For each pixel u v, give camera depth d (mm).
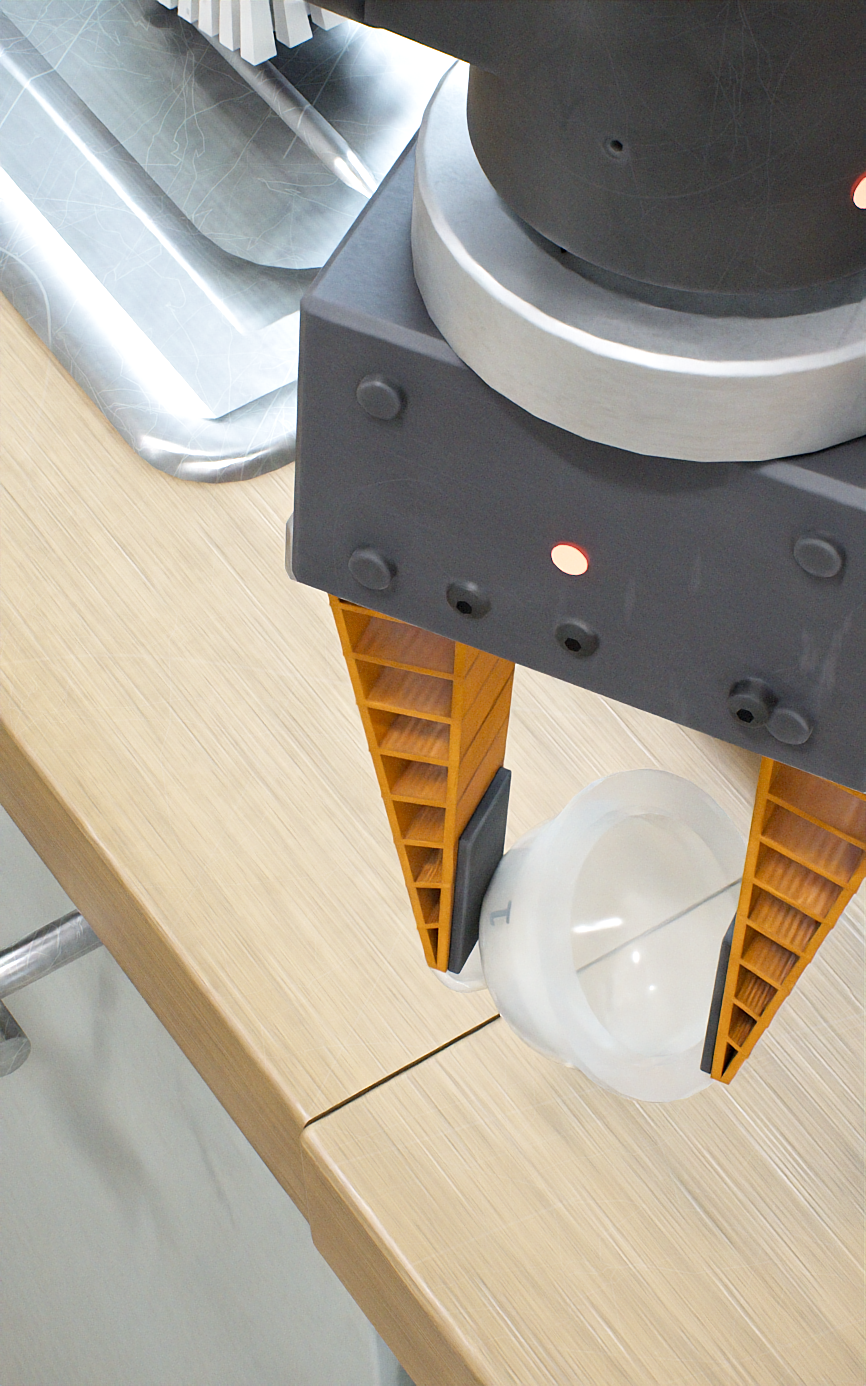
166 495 796
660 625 478
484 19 429
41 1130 1014
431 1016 709
